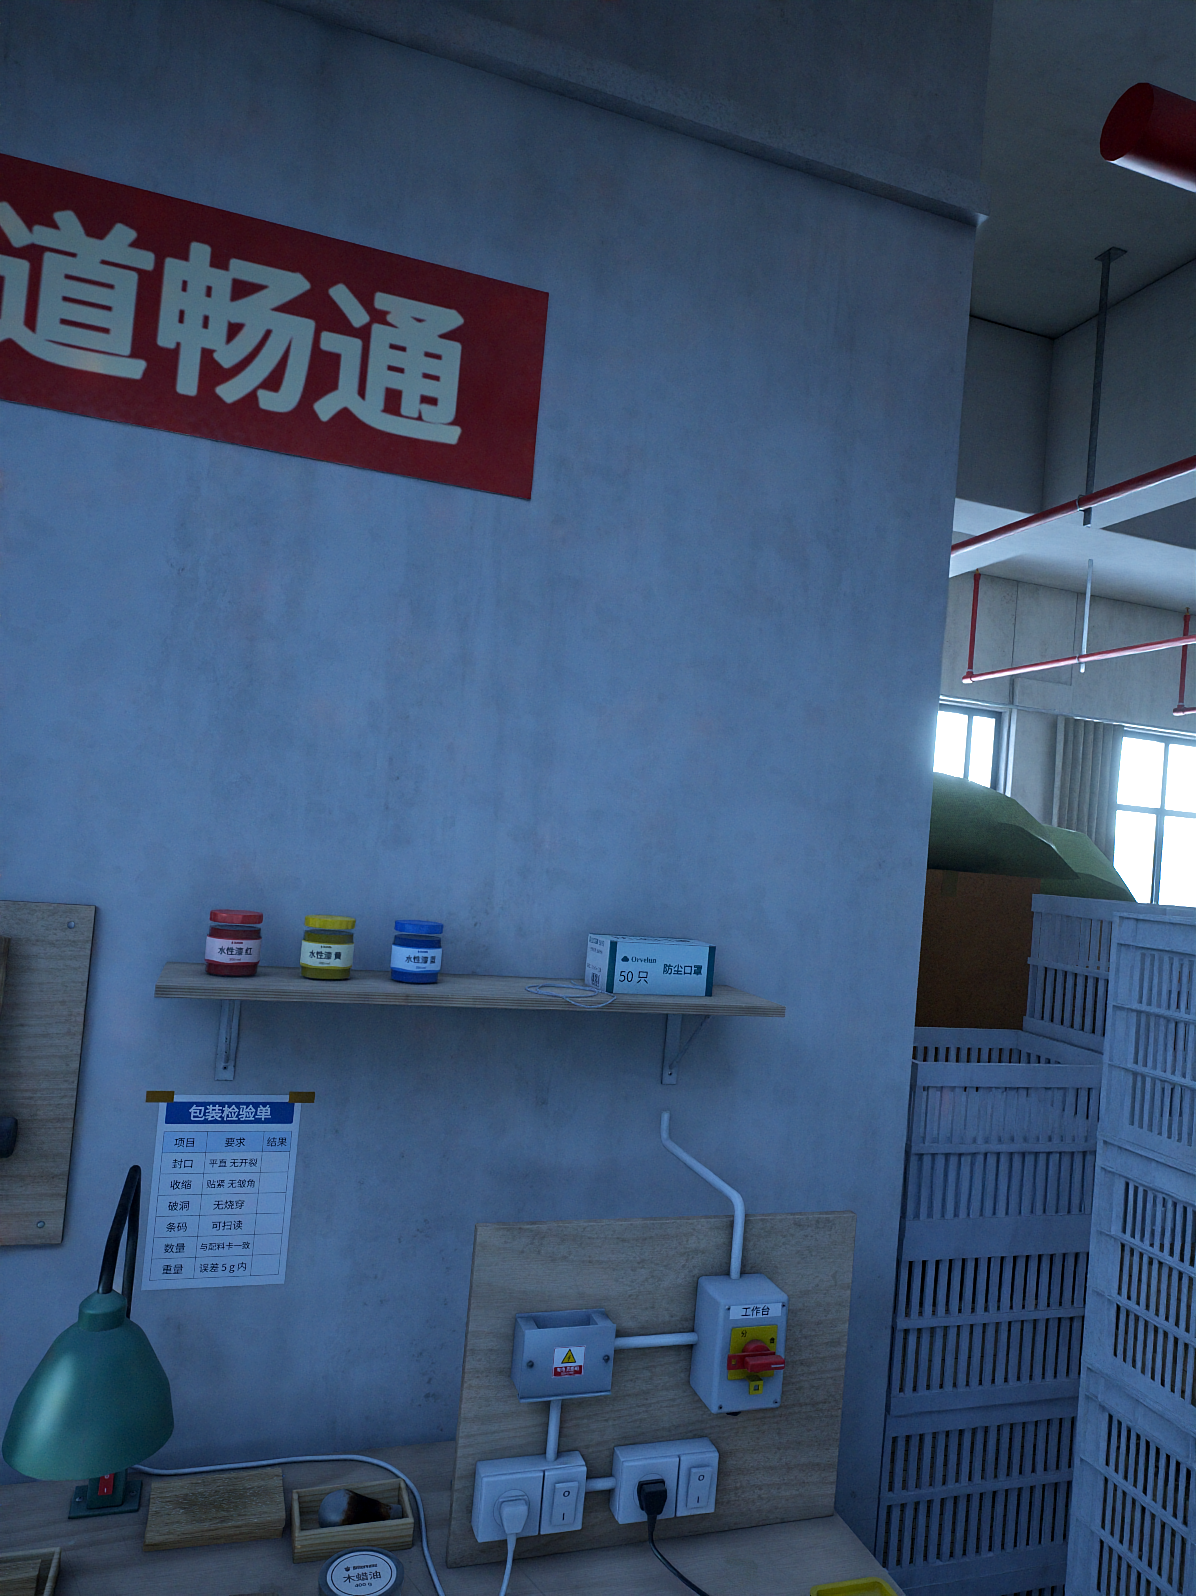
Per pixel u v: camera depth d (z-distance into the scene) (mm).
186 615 1643
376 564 1736
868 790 2029
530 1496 1438
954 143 2093
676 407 1904
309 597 1702
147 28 1627
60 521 1588
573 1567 1470
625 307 1874
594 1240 1512
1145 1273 1577
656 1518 1476
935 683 2078
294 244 1692
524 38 1775
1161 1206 1562
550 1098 1828
